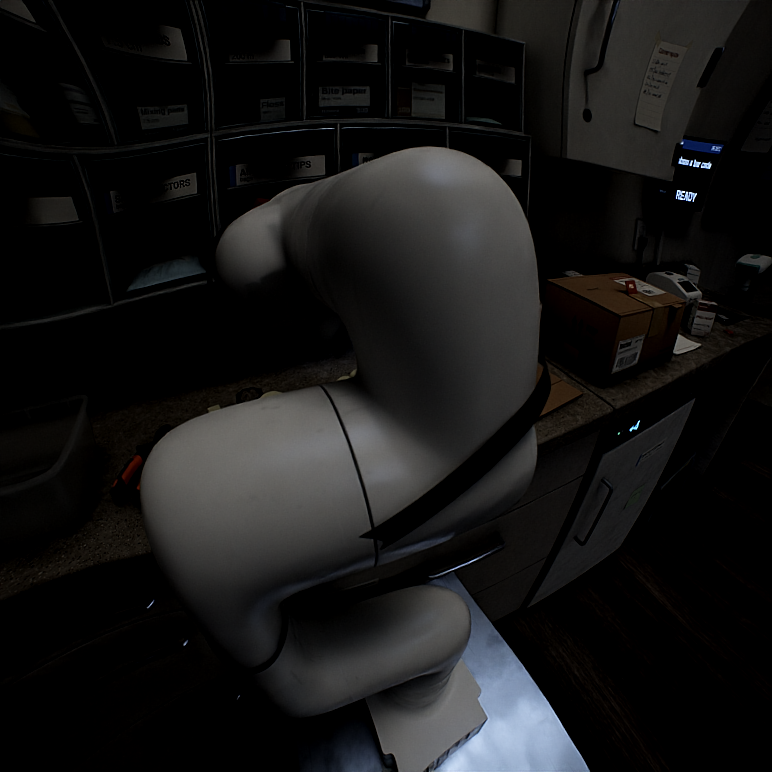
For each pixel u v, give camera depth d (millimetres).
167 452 121
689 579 1141
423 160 115
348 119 565
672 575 1162
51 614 385
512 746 342
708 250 1491
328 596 588
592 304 696
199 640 528
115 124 425
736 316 1099
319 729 354
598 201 1065
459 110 625
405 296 117
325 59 497
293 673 175
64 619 396
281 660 161
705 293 1333
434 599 263
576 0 536
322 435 130
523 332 129
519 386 135
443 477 134
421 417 130
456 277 114
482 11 675
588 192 1033
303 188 215
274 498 117
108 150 417
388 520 126
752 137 1224
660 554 1249
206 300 765
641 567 1214
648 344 726
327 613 261
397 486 130
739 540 1267
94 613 411
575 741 800
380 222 115
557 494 735
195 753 716
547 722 358
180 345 761
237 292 214
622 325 650
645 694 875
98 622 383
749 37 1010
